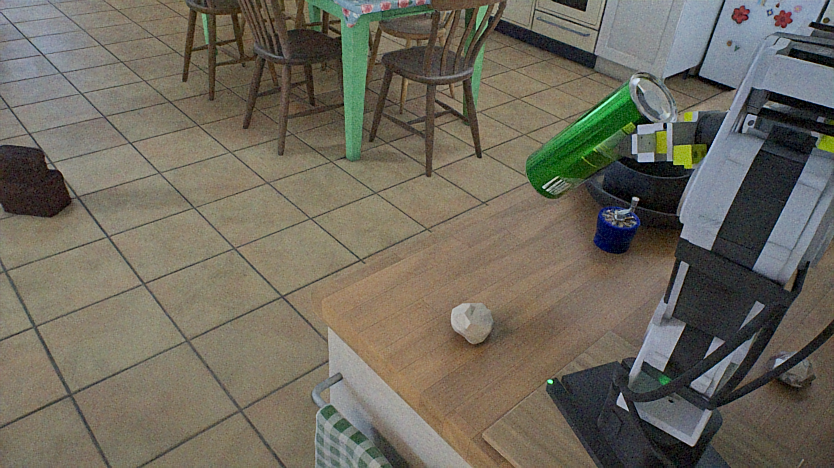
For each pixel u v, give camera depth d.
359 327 0.765
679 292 0.490
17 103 3.134
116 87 3.380
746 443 0.655
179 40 4.047
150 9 4.524
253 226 2.427
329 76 3.742
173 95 3.352
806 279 0.919
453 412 0.670
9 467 1.526
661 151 0.640
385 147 3.051
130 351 1.859
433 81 2.664
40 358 1.811
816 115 0.524
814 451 0.665
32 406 1.675
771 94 0.416
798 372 0.723
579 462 0.621
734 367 0.529
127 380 1.770
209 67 3.260
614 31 3.912
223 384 1.787
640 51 3.828
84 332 1.907
